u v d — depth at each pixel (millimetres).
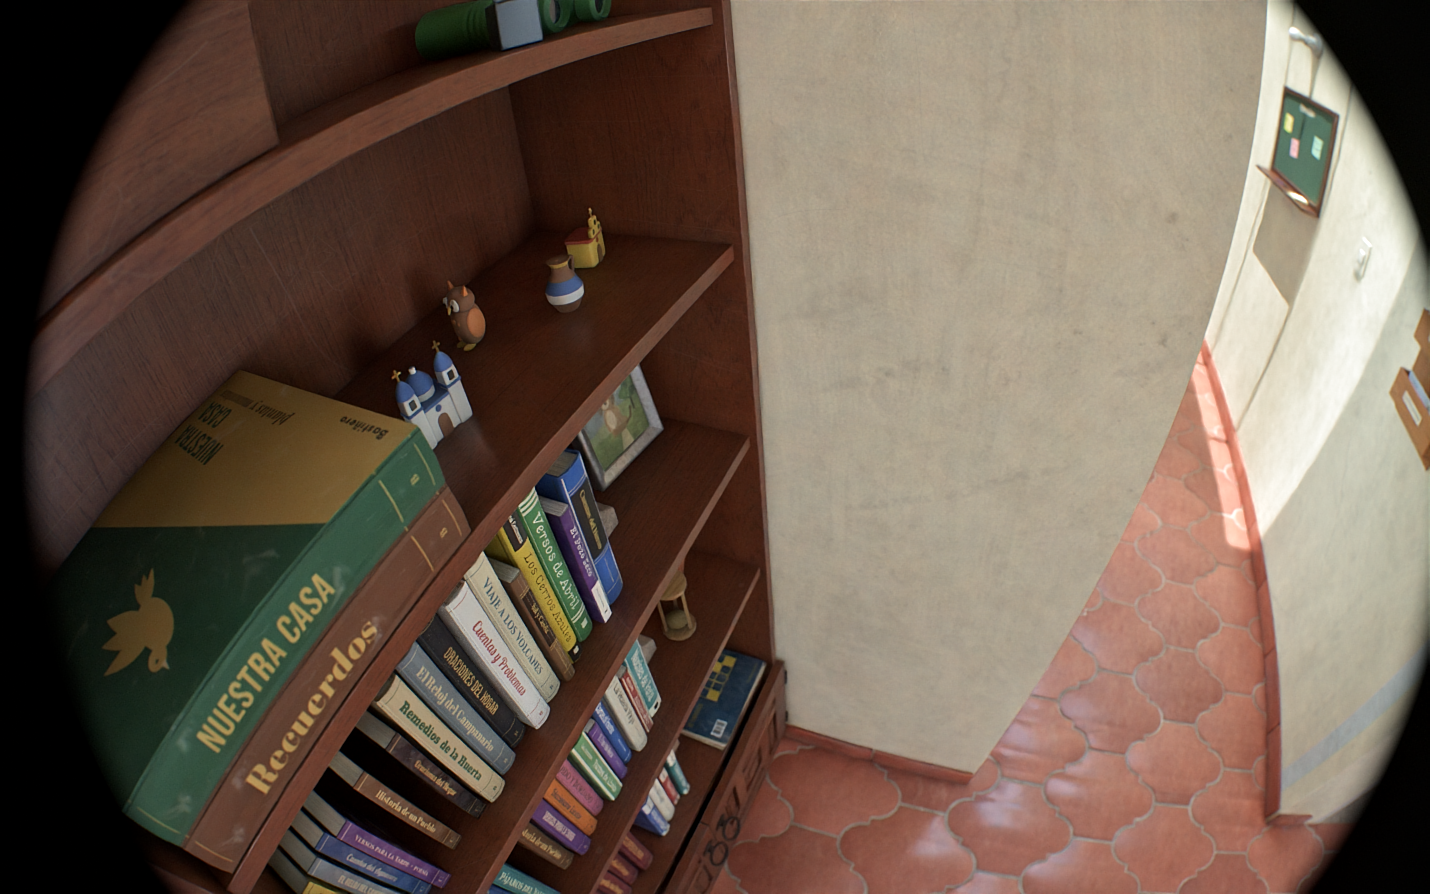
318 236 494
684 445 906
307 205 470
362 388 566
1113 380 655
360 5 425
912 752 1472
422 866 434
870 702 1364
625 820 791
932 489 882
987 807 1432
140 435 352
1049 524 834
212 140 198
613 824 786
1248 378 2182
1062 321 640
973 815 1422
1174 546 1975
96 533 299
